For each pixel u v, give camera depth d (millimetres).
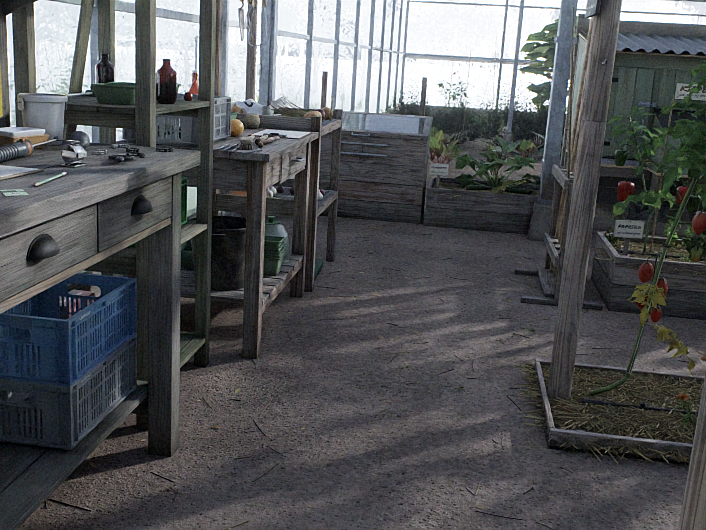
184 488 2232
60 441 1981
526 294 4343
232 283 3317
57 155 2024
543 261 5107
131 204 1946
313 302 3980
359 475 2356
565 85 5490
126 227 1929
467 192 5902
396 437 2607
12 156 1872
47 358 1936
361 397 2900
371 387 2994
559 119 5545
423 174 5973
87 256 1738
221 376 3010
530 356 3413
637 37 6444
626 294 4096
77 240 1685
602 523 2181
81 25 2737
